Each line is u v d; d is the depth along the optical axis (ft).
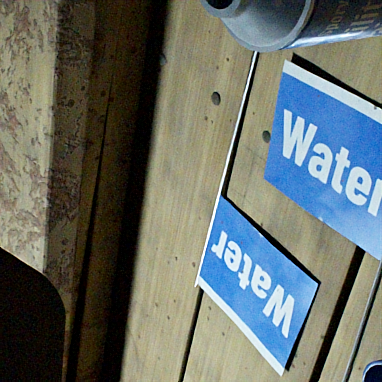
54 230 2.352
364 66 1.717
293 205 1.990
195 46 2.184
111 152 2.481
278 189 2.006
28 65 2.190
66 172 2.272
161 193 2.472
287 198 2.002
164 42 2.296
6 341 0.290
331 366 2.001
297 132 1.912
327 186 1.864
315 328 2.017
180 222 2.419
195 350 2.491
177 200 2.408
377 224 1.767
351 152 1.784
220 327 2.355
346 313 1.919
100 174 2.506
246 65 2.030
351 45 1.734
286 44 1.125
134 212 2.626
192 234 2.381
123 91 2.382
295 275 2.022
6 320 0.296
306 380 2.090
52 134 2.178
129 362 2.869
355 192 1.798
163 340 2.644
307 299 2.007
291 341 2.078
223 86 2.122
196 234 2.364
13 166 2.413
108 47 2.243
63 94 2.134
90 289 2.754
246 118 2.067
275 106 1.969
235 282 2.234
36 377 0.292
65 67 2.096
